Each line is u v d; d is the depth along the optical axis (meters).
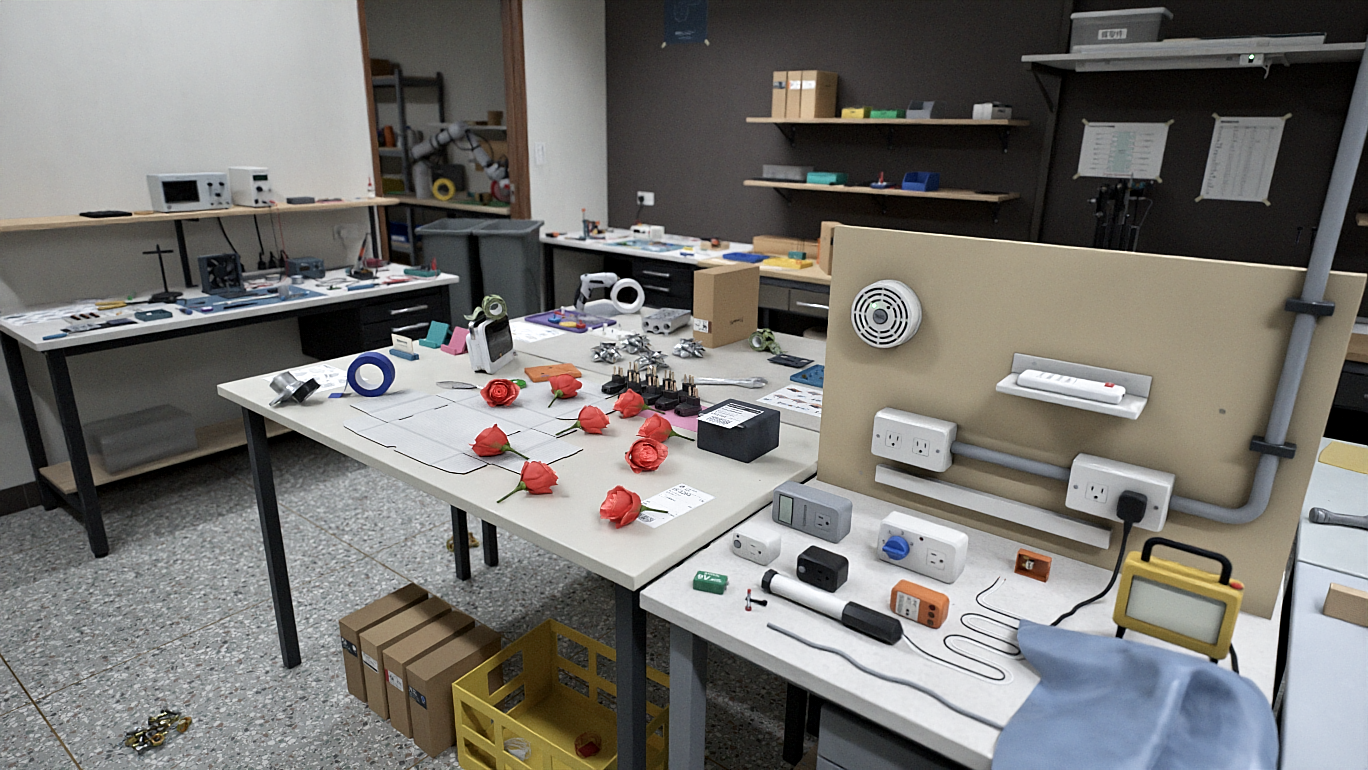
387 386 1.780
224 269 3.032
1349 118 0.873
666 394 1.748
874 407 1.337
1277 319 0.969
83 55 2.764
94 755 1.784
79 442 2.470
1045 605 1.073
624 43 4.591
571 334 2.346
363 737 1.848
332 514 2.895
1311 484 1.413
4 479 2.826
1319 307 0.922
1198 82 2.976
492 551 2.560
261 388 1.829
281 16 3.246
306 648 2.157
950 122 3.275
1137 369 1.077
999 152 3.467
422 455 1.467
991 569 1.159
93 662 2.088
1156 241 3.178
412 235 5.725
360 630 1.903
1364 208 2.769
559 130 4.535
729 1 4.111
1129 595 0.970
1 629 2.216
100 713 1.910
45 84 2.698
